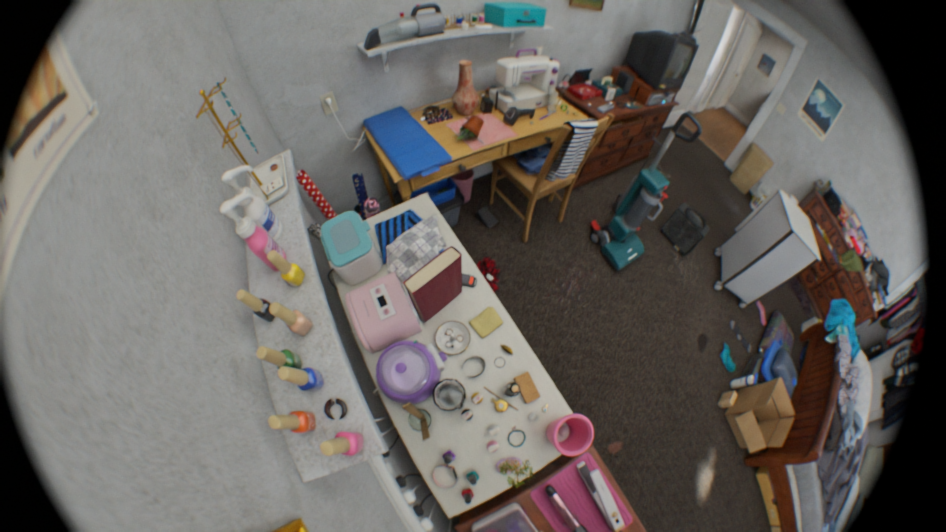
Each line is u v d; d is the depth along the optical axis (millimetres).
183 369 183
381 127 1222
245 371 296
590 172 1981
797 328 1336
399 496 465
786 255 960
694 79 2019
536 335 1519
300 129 1123
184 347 199
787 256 956
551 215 1930
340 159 1400
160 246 206
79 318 68
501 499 621
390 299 729
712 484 926
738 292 1449
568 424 634
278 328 374
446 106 1351
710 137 2730
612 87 1509
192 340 217
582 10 1160
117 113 120
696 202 2044
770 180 1860
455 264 647
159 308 179
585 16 1207
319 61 903
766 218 1134
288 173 546
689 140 937
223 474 156
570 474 569
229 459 178
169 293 203
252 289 406
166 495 79
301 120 1089
